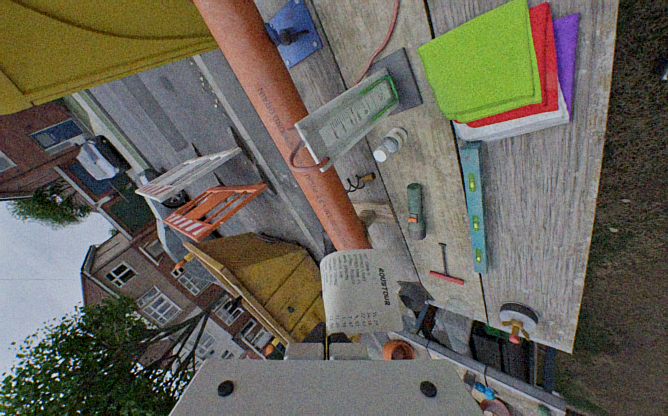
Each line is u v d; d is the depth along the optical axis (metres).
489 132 0.437
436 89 0.454
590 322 1.301
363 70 0.503
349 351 0.115
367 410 0.081
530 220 0.509
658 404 1.349
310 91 0.660
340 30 0.502
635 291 1.051
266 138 2.159
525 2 0.313
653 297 1.015
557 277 0.553
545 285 0.588
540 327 0.688
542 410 0.716
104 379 7.090
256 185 2.586
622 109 0.736
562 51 0.319
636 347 1.219
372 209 0.794
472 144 0.468
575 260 0.501
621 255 0.990
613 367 1.395
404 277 0.981
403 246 0.852
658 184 0.789
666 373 1.200
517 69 0.347
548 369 0.949
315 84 0.635
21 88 0.872
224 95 2.130
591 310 1.245
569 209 0.447
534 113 0.374
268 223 3.624
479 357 1.419
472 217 0.552
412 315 1.460
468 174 0.492
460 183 0.559
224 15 0.422
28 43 0.749
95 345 7.862
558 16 0.307
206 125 2.768
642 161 0.774
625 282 1.053
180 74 2.379
